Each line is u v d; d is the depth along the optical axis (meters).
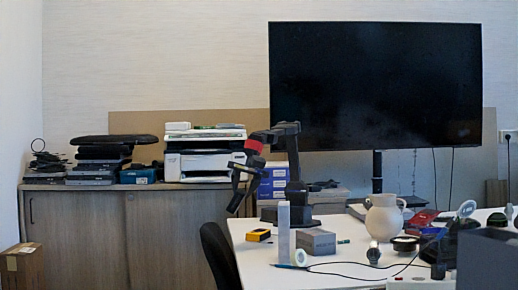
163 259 3.008
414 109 3.113
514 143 3.524
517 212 2.596
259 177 2.140
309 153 3.499
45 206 3.029
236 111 3.510
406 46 3.085
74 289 3.031
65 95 3.522
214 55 3.522
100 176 2.989
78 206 3.029
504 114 3.523
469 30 3.078
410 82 3.101
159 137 3.502
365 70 3.096
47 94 3.522
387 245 2.036
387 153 3.498
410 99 3.108
